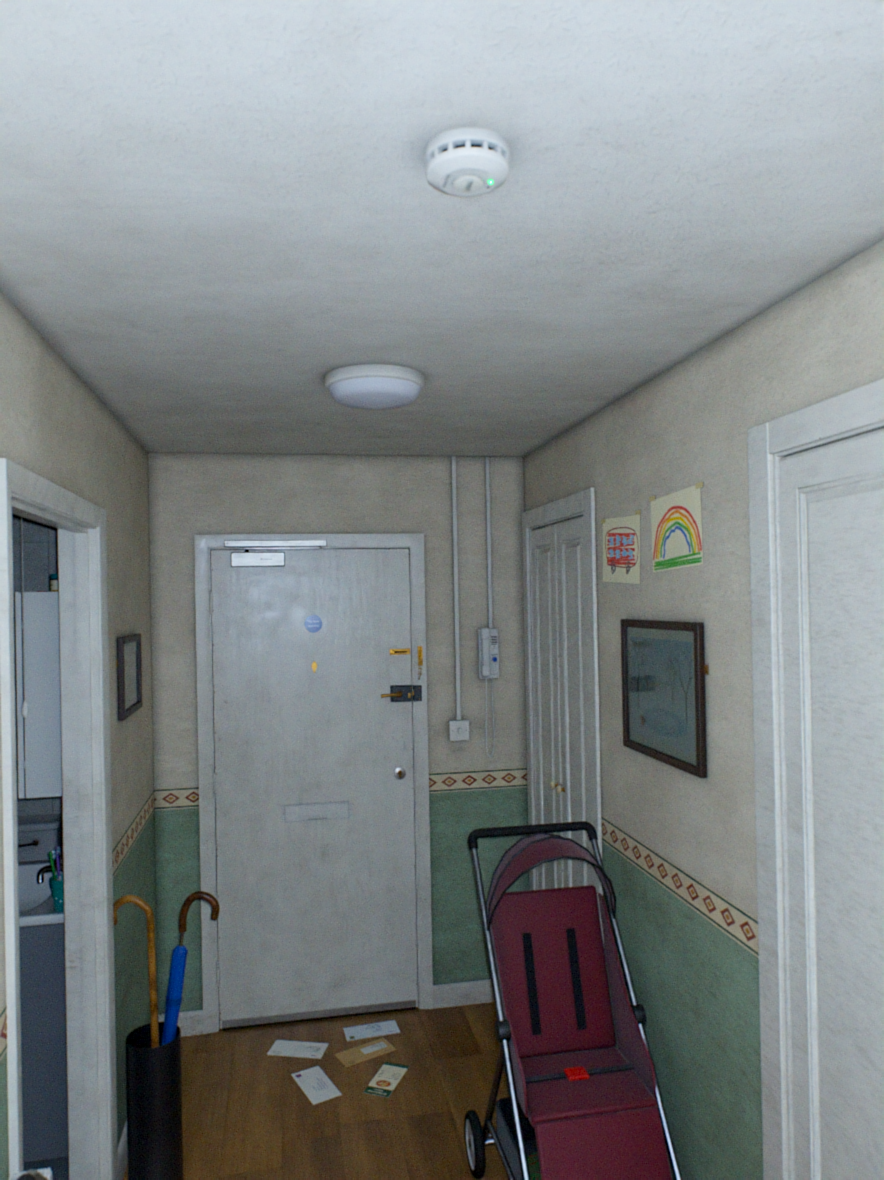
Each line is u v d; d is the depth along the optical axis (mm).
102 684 2453
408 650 3619
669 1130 2221
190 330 1908
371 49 948
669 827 2365
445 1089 3018
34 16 884
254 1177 2575
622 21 910
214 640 3473
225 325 1879
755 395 1897
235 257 1510
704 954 2180
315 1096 2986
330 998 3549
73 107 1047
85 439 2332
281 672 3522
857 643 1578
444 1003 3623
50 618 2524
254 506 3507
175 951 2568
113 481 2711
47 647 2522
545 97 1045
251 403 2618
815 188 1295
